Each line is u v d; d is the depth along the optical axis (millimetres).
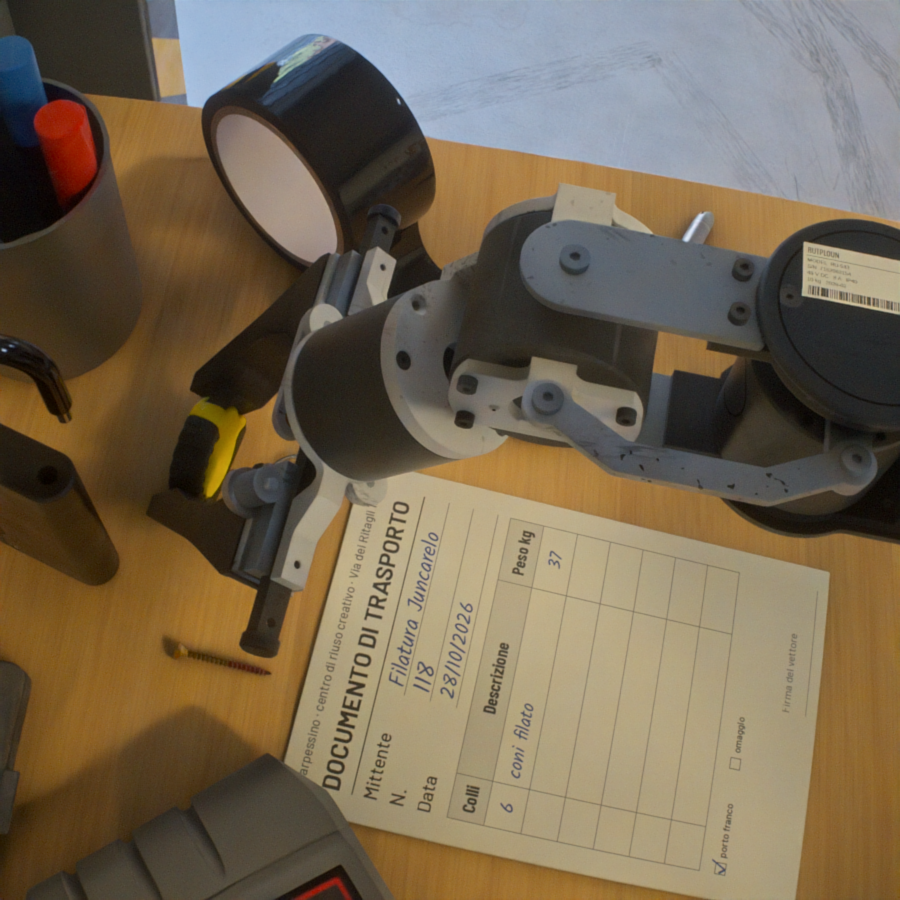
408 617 448
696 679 449
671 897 413
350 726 428
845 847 427
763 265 287
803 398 277
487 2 1840
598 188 552
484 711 435
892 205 1746
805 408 291
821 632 463
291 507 372
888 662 462
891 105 1845
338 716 429
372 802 416
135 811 407
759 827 426
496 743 430
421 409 331
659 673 449
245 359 442
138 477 463
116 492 460
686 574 468
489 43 1798
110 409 475
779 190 1730
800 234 287
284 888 365
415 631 446
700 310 280
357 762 422
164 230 516
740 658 455
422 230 530
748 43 1867
